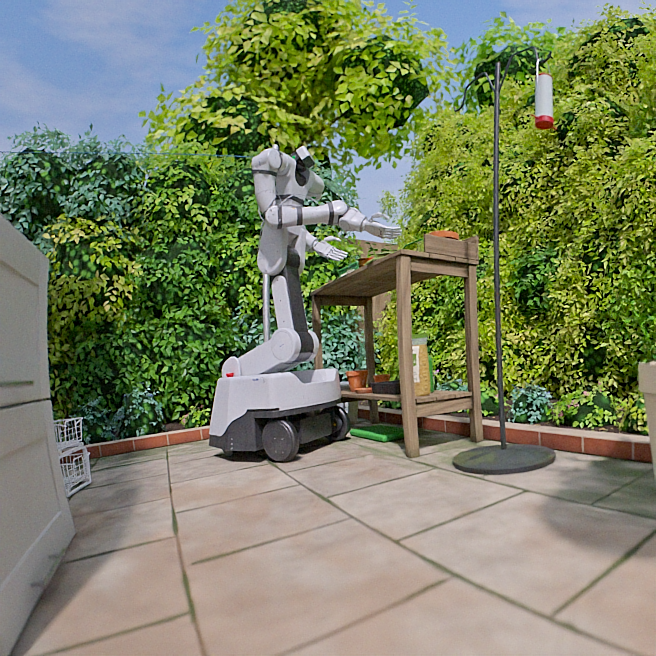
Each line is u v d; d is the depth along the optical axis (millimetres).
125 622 405
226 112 4104
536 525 959
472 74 6214
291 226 1614
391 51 5268
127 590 489
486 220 3578
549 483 1281
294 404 1544
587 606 625
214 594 558
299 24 4372
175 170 2195
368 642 510
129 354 2053
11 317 372
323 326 3460
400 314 1555
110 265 1835
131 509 863
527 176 3272
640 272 2591
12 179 1035
